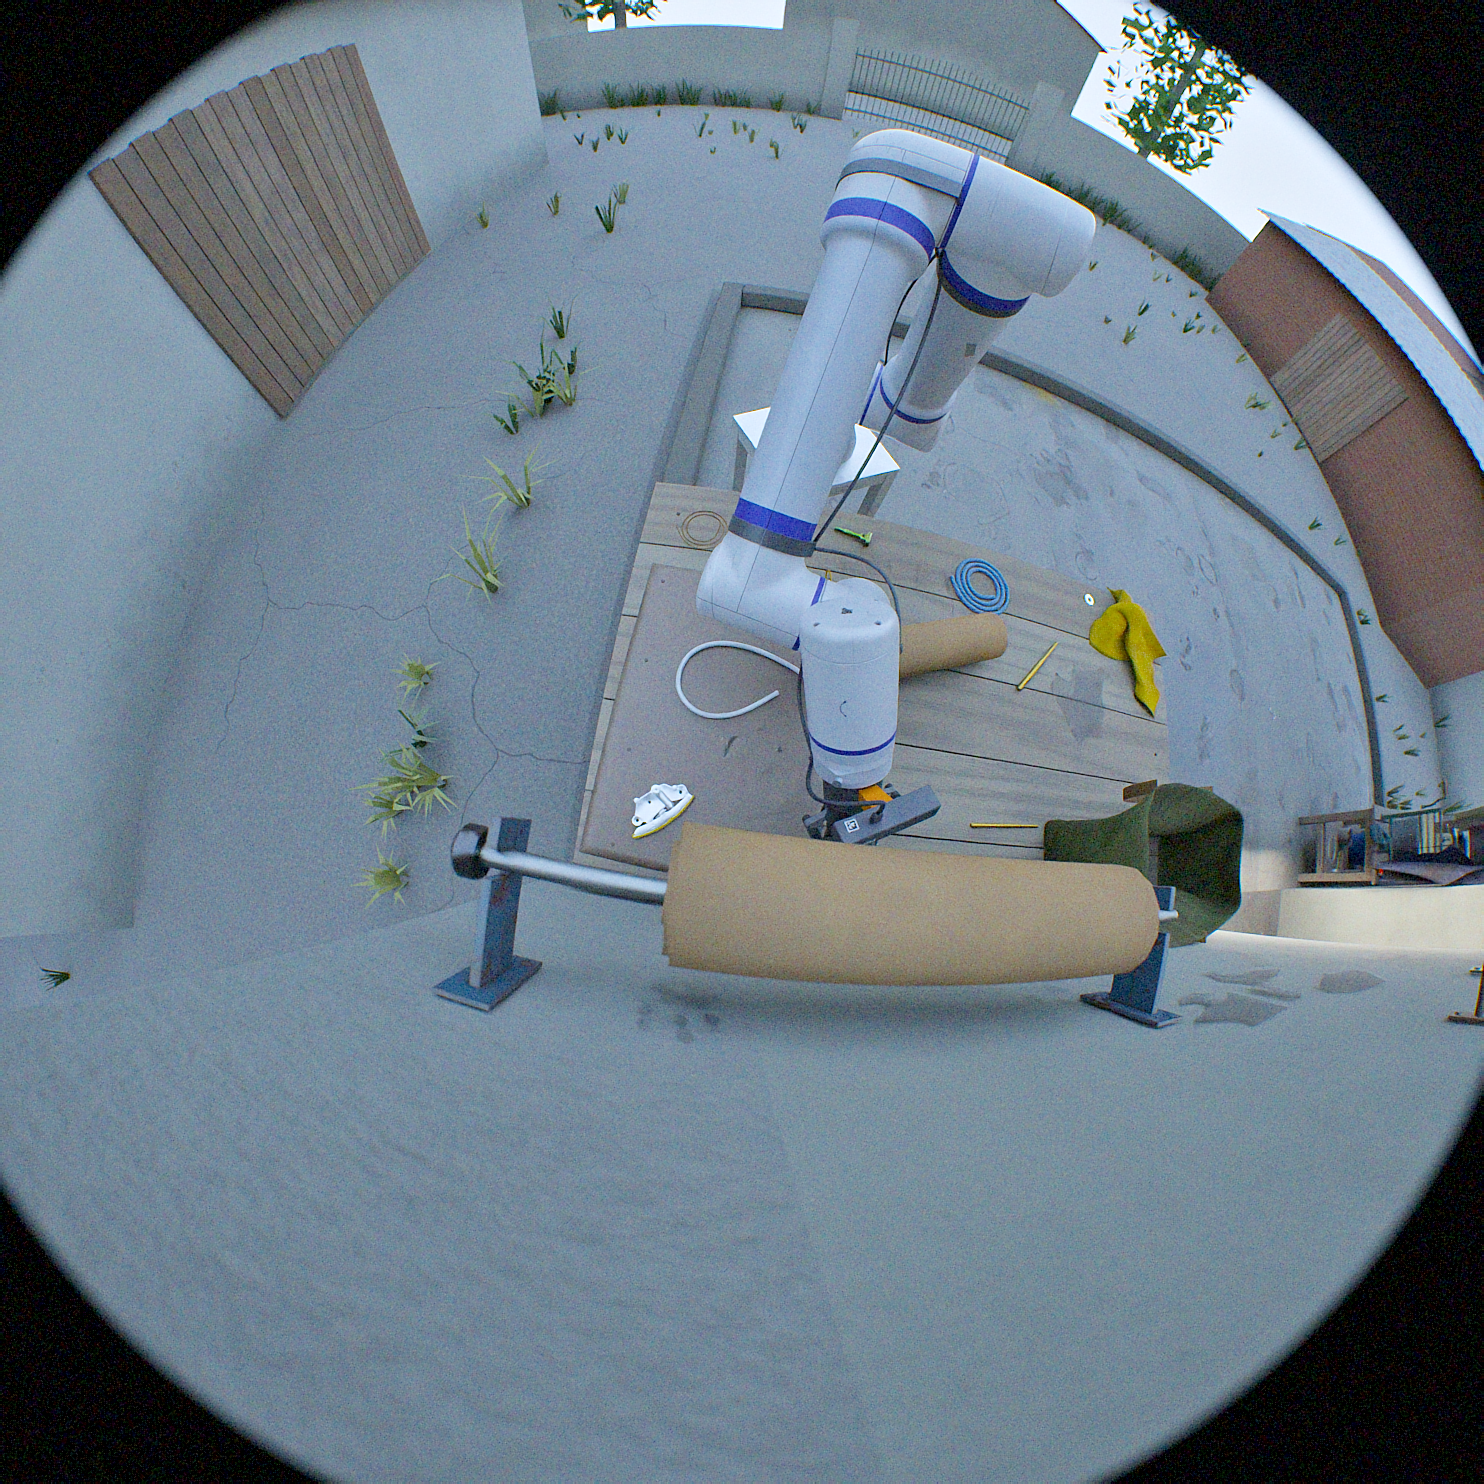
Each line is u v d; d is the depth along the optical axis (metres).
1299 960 0.285
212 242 0.686
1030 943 0.236
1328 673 1.820
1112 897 0.249
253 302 1.174
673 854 0.268
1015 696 0.761
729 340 1.875
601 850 0.686
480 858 0.273
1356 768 1.667
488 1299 0.054
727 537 0.530
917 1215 0.101
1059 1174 0.107
